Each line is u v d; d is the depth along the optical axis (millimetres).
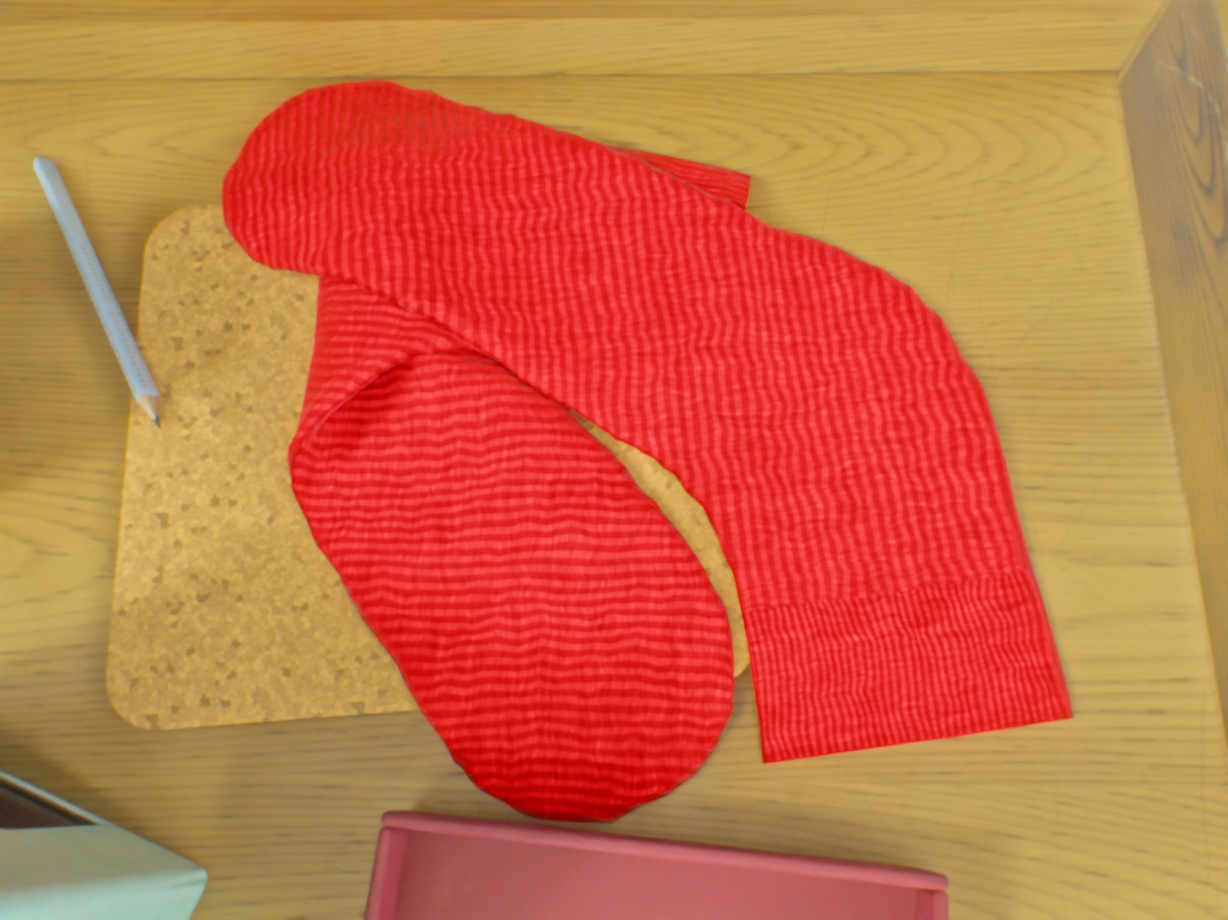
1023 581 295
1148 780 281
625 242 324
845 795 283
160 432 320
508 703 284
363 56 354
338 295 314
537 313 316
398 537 299
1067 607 297
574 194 330
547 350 310
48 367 334
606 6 330
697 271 320
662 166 338
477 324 306
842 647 291
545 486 299
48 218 352
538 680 285
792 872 253
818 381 316
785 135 352
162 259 340
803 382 316
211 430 319
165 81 369
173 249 341
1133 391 318
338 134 343
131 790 290
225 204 340
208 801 288
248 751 292
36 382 332
